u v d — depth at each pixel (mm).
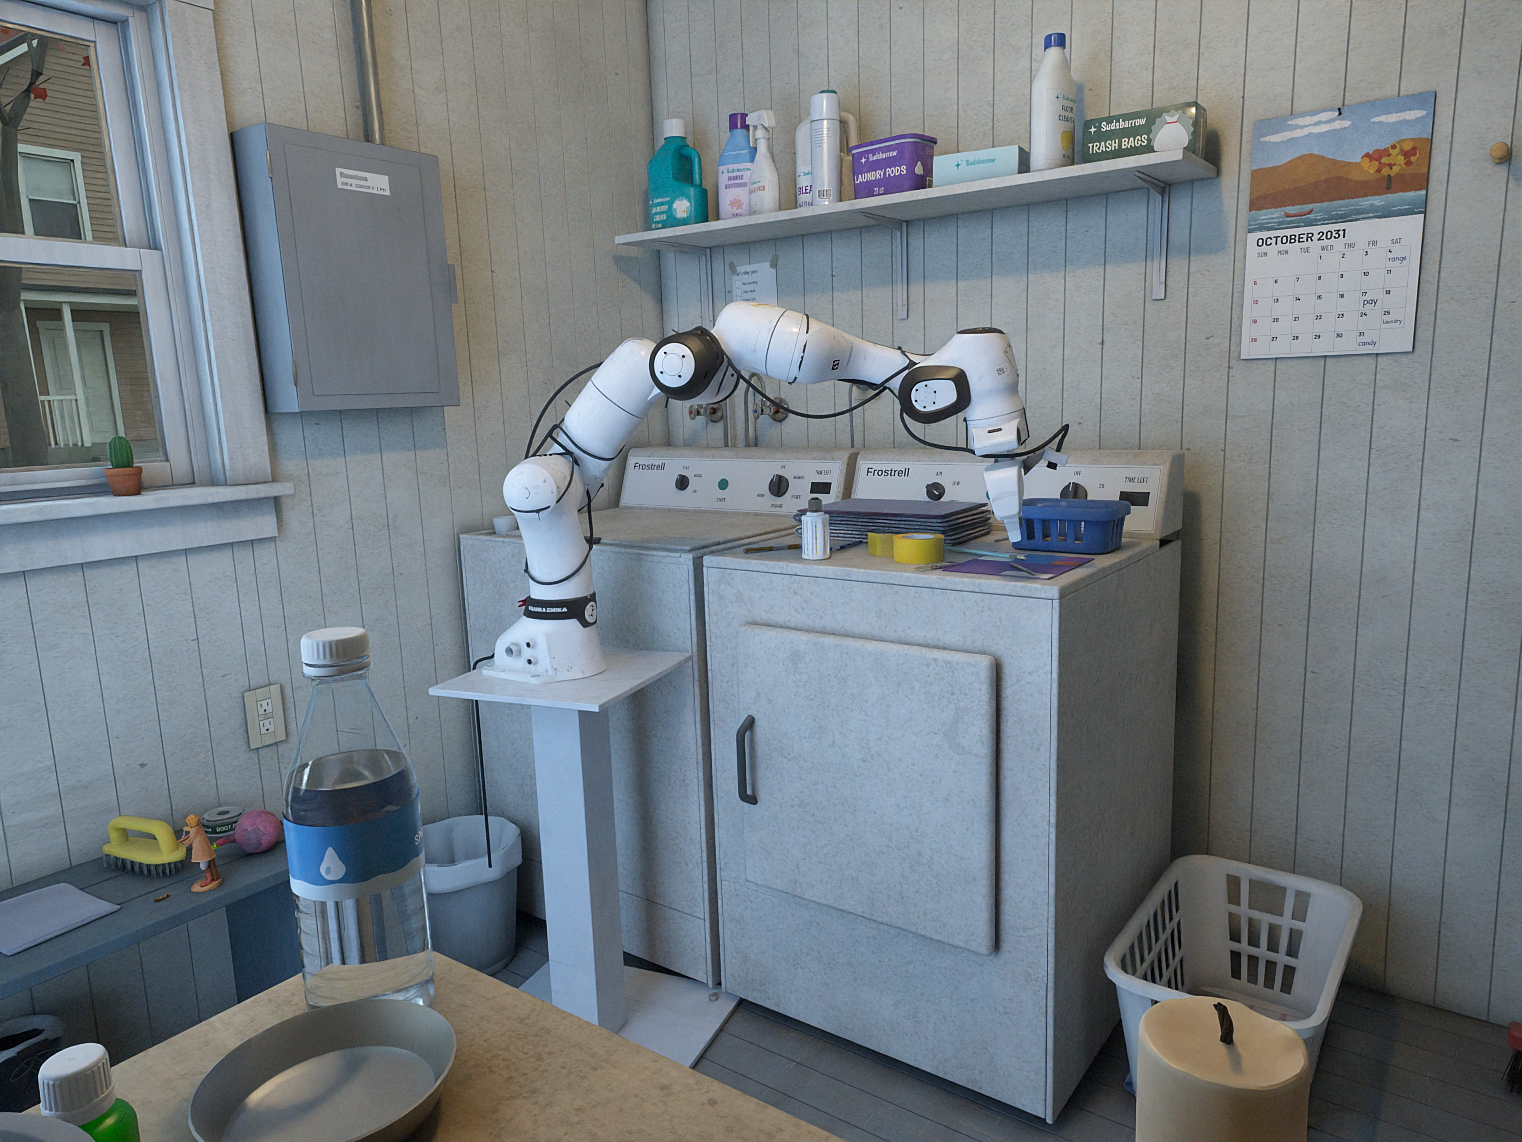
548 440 2580
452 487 2362
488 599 2337
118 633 1828
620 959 2008
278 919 1869
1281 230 1965
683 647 2014
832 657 1770
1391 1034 1961
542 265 2522
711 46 2642
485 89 2352
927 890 1735
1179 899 2077
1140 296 2136
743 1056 1947
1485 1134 1708
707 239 2587
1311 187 1926
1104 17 2092
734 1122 467
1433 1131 1716
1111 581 1742
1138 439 2184
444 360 2178
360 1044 522
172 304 1893
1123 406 2191
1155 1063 192
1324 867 2112
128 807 1865
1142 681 1933
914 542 1775
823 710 1800
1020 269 2272
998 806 1671
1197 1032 199
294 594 2080
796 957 1975
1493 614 1878
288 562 2065
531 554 1805
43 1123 316
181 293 1904
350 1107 482
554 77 2509
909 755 1712
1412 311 1867
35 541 1702
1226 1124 184
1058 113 1977
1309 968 2011
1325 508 2003
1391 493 1937
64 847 1790
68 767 1784
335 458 2127
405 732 2313
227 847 1835
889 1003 1863
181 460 1933
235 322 1927
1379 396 1923
